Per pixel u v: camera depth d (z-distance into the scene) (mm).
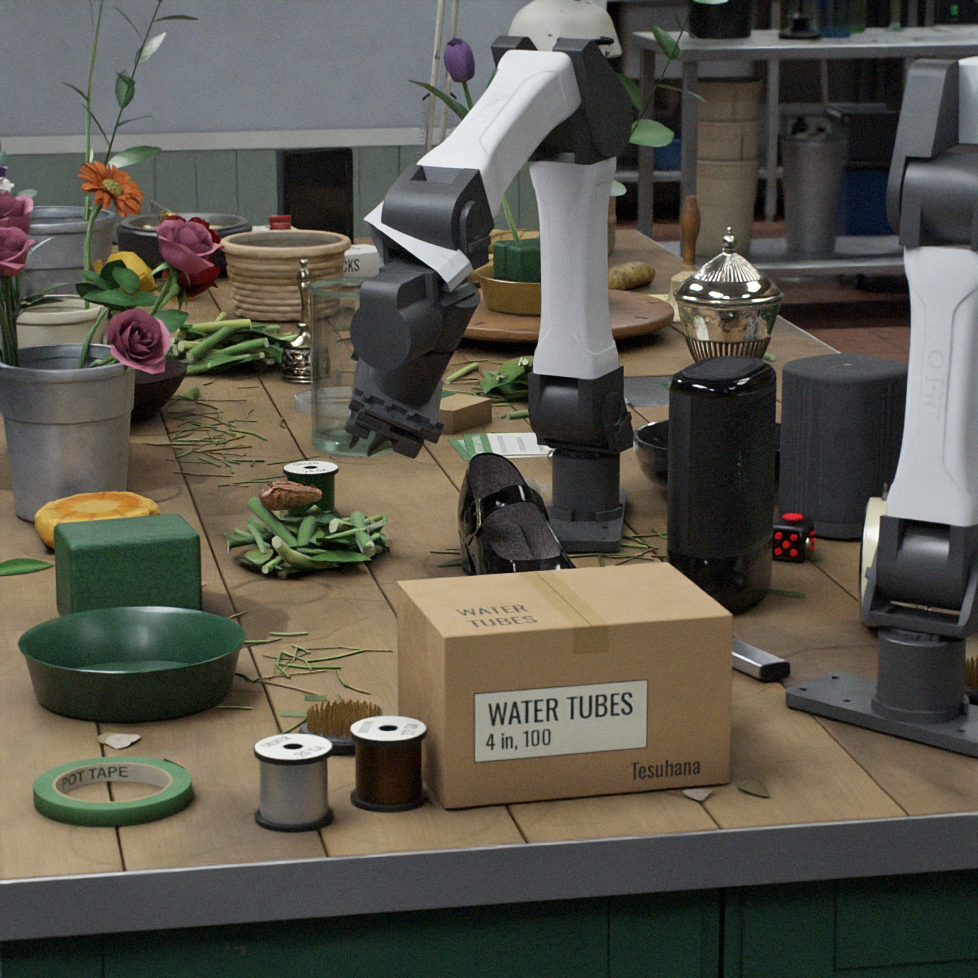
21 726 2033
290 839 1810
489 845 1802
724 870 1833
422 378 2314
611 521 2564
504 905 1853
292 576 2429
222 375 3287
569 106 2405
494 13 6514
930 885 1909
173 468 2826
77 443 2576
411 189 2274
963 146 10774
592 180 2459
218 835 1817
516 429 3000
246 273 3608
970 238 1965
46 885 1747
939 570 1987
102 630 2169
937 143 1970
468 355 3405
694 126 8285
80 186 6422
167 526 2285
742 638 2246
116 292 2607
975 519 1987
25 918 1750
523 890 1809
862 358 2586
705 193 8553
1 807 1869
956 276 1959
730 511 2278
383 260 2318
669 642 1872
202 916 1772
